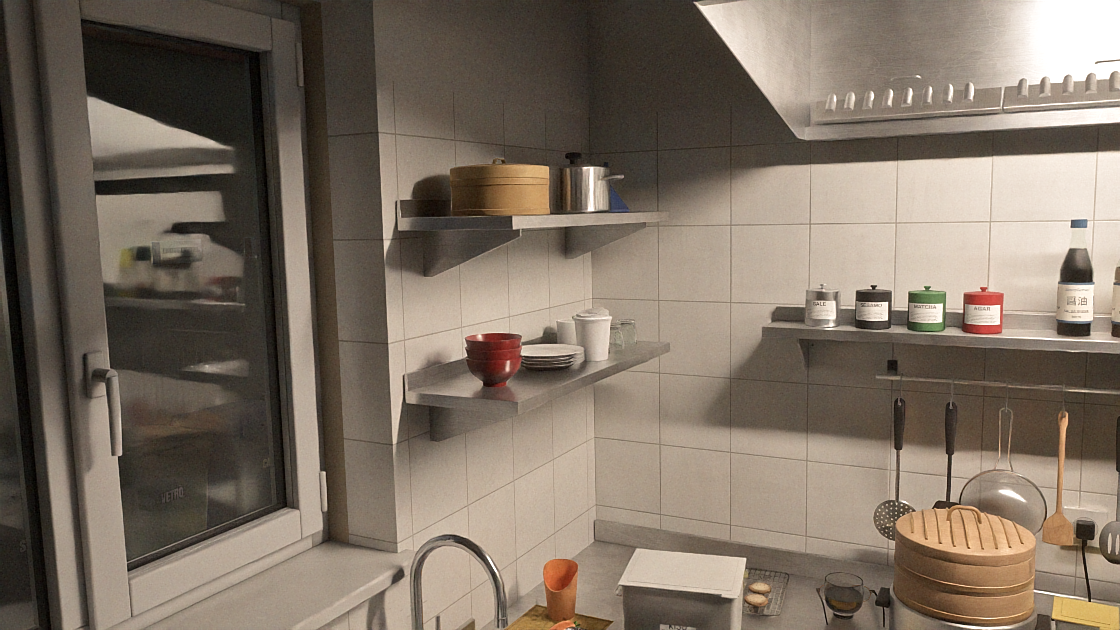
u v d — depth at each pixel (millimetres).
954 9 1952
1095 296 1919
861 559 2223
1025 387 1965
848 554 2237
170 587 1471
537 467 2250
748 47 1658
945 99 1954
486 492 2040
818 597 2155
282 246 1670
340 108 1694
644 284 2413
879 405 2159
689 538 2418
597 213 1898
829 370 2206
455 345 1907
